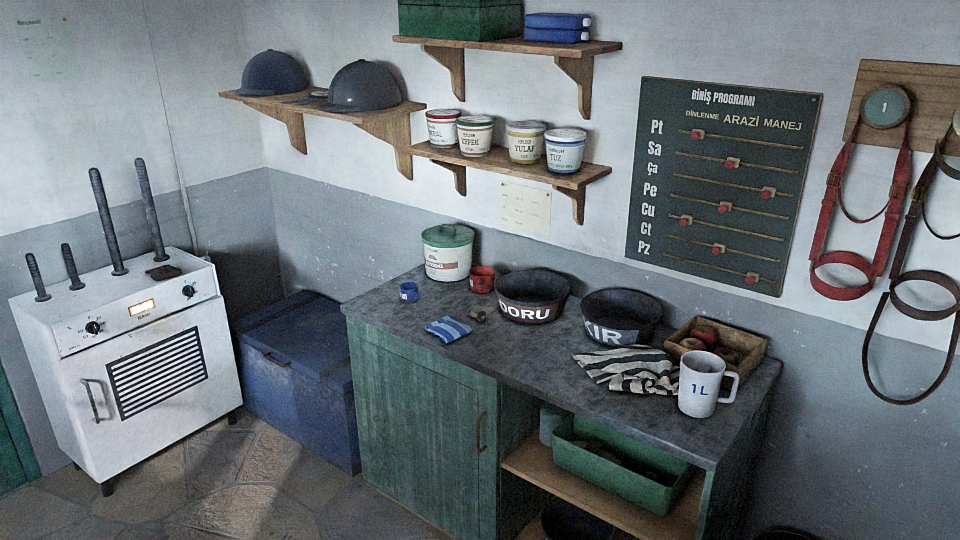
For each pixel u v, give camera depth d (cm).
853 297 149.9
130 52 237.5
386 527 227.8
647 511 171.8
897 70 138.1
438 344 184.6
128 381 231.4
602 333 180.5
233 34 267.1
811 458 181.8
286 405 262.8
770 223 164.7
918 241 148.2
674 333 175.8
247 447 265.8
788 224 162.1
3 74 209.1
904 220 148.5
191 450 264.4
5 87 210.4
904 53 138.0
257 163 291.4
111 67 233.8
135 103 243.5
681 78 168.4
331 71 248.2
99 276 240.0
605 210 195.4
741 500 186.3
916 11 134.4
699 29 161.6
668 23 165.7
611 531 203.2
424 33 186.3
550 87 192.7
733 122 162.0
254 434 273.2
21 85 213.7
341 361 245.1
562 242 209.0
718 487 153.3
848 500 179.4
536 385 166.4
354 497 240.7
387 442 217.6
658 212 182.5
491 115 209.3
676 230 181.0
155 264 249.4
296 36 253.7
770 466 190.4
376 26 226.6
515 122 193.4
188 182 267.9
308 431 258.9
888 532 175.6
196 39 255.5
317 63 251.5
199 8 253.4
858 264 154.3
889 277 148.5
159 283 234.5
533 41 176.5
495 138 211.4
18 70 212.0
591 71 181.6
